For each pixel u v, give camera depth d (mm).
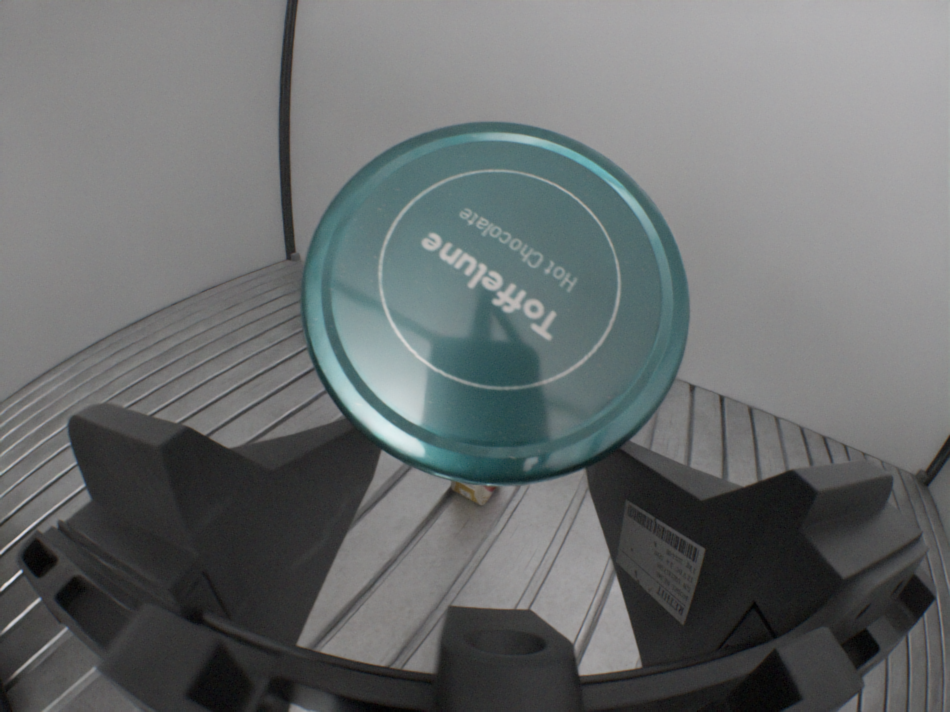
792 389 404
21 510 158
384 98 534
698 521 54
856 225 270
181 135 474
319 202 721
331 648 184
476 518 294
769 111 280
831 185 273
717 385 471
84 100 258
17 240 243
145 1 238
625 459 82
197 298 626
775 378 415
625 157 409
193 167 530
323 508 73
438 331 71
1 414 242
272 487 55
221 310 586
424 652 192
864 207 253
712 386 476
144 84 349
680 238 420
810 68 215
